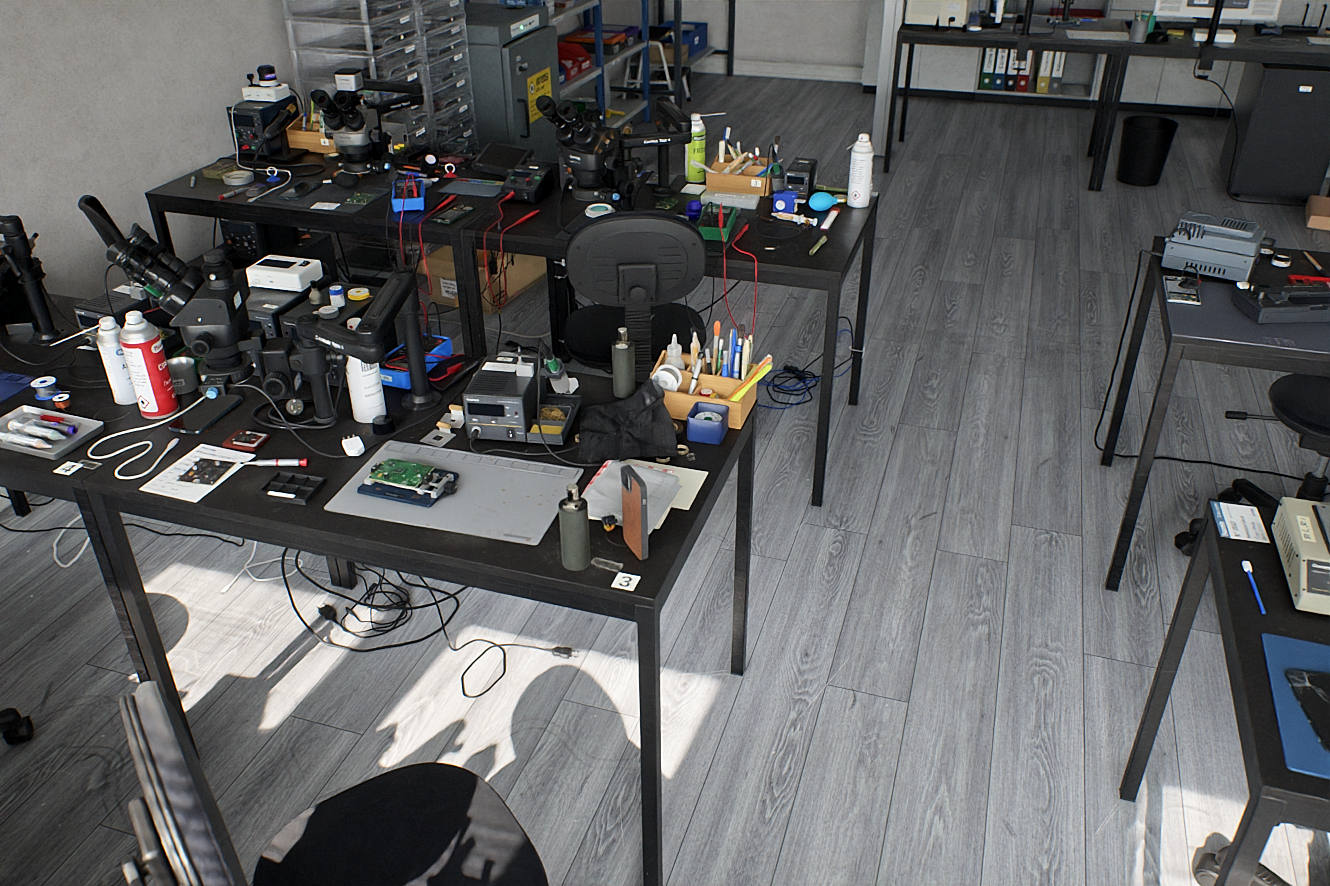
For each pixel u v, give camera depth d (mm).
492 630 2707
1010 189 5659
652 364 2993
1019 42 5377
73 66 3223
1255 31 5463
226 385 1922
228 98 3870
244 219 3308
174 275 1898
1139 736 2149
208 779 2304
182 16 3602
